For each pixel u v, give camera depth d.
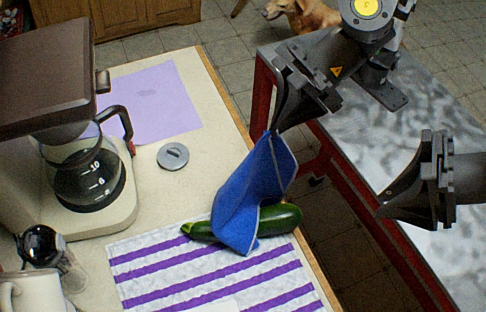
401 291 1.536
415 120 0.880
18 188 0.549
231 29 2.466
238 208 0.663
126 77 0.900
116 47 2.327
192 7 2.357
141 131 0.810
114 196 0.669
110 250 0.653
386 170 0.794
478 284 0.646
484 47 2.612
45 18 1.966
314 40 1.024
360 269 1.595
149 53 2.301
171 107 0.851
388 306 1.497
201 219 0.699
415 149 0.830
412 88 0.943
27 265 0.621
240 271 0.647
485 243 0.698
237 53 2.330
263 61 0.988
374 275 1.579
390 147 0.829
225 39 2.403
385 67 0.837
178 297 0.614
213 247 0.670
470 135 0.865
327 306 0.620
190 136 0.809
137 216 0.699
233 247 0.643
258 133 1.228
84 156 0.566
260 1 2.675
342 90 0.920
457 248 0.693
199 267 0.647
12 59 0.469
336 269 1.592
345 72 0.462
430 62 2.416
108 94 0.866
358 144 0.829
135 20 2.265
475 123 0.890
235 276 0.641
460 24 2.756
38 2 1.855
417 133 0.857
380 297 1.521
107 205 0.659
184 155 0.765
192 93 0.879
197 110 0.850
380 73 0.878
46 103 0.423
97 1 2.040
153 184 0.739
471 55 2.523
